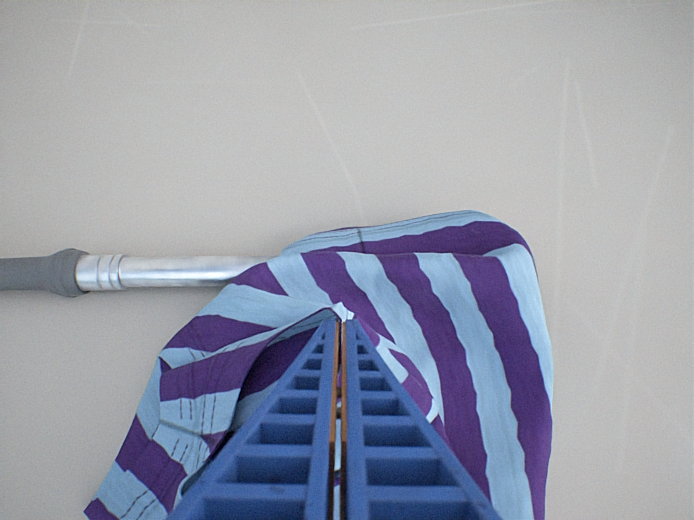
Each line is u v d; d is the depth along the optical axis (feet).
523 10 1.149
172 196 0.892
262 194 0.894
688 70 1.056
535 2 1.165
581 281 0.811
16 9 1.156
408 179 0.910
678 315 0.782
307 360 0.398
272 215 0.872
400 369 0.603
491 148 0.946
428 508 0.226
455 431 0.682
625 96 1.016
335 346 0.431
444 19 1.131
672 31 1.119
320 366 0.399
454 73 1.045
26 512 0.646
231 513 0.226
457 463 0.254
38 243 0.845
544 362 0.688
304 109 0.994
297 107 0.997
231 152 0.941
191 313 0.784
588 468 0.674
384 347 0.610
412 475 0.263
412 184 0.905
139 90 1.021
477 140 0.956
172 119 0.982
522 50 1.082
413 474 0.262
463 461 0.655
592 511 0.648
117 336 0.765
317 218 0.869
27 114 0.990
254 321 0.673
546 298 0.797
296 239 0.849
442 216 0.780
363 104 1.001
